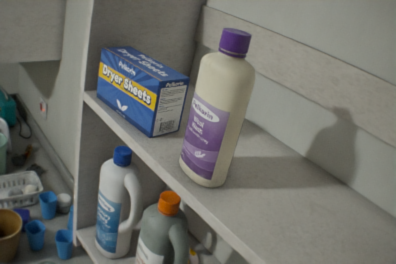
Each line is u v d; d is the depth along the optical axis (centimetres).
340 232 45.2
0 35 123.7
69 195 151.1
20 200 137.4
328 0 54.5
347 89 53.3
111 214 72.3
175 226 59.5
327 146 59.2
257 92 69.2
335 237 44.0
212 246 86.9
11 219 114.9
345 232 45.3
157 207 62.1
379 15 48.6
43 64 165.9
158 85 52.9
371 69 51.1
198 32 77.2
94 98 65.6
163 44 74.3
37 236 116.0
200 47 79.6
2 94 185.9
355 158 55.4
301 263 38.8
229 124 43.7
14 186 144.8
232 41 41.0
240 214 44.7
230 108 42.6
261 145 63.0
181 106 58.5
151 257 61.8
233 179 51.5
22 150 171.6
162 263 62.0
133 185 68.5
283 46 61.2
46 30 134.8
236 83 41.2
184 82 56.3
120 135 58.5
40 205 133.5
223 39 41.7
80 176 77.2
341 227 46.2
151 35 71.2
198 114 45.8
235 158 57.0
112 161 71.6
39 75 173.1
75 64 134.7
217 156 45.6
